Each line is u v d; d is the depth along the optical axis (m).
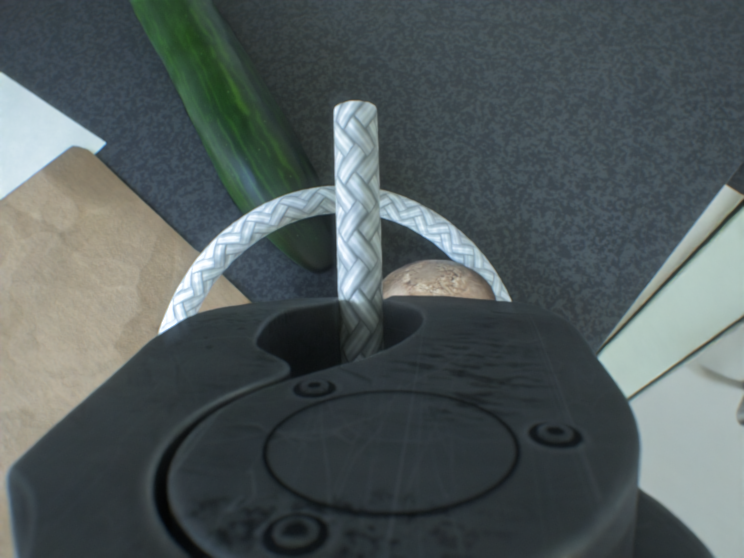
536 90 0.310
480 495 0.052
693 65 0.313
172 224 0.287
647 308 0.500
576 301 0.264
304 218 0.252
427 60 0.321
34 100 0.320
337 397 0.072
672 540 0.066
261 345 0.100
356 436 0.063
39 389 0.256
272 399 0.073
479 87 0.312
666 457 0.670
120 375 0.082
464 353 0.086
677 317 0.480
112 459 0.060
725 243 0.390
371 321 0.149
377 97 0.312
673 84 0.308
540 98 0.308
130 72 0.326
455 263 0.244
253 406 0.071
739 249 0.386
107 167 0.299
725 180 0.285
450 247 0.257
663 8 0.329
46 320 0.269
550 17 0.330
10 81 0.326
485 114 0.305
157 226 0.284
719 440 0.567
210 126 0.269
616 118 0.301
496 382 0.076
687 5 0.329
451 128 0.303
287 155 0.256
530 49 0.321
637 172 0.288
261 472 0.057
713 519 0.702
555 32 0.325
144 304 0.270
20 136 0.311
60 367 0.260
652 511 0.071
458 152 0.297
